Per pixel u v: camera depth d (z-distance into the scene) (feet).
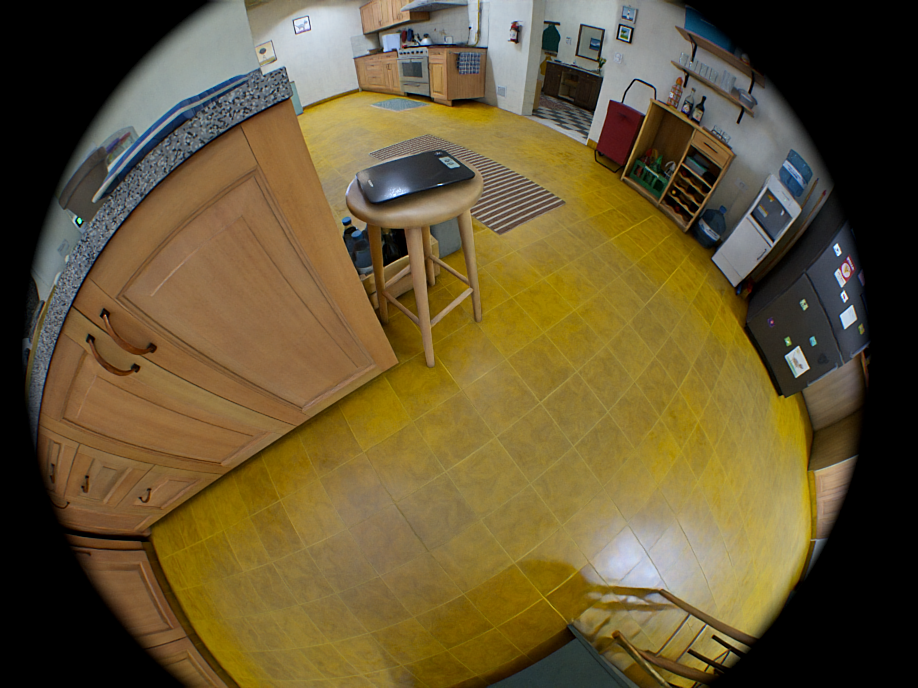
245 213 0.779
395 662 1.530
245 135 0.518
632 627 1.466
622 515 2.259
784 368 2.240
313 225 1.045
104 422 0.608
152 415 0.986
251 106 0.413
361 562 2.168
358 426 2.820
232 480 2.465
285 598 1.841
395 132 6.337
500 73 6.265
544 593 1.951
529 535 2.280
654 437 2.615
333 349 1.913
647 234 4.221
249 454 2.263
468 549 2.248
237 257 0.891
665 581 1.709
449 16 4.685
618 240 4.060
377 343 2.228
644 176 4.735
